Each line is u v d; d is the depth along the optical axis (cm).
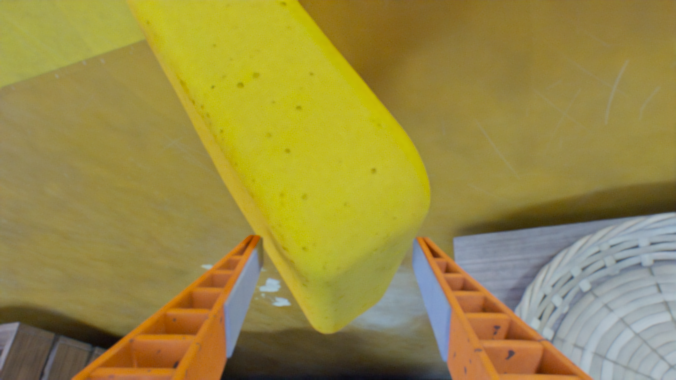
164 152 41.2
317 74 14.4
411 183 13.6
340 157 13.2
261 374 127.4
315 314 21.3
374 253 14.5
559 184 41.6
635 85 31.3
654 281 38.9
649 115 33.6
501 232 46.5
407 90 32.9
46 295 78.6
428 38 29.0
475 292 12.0
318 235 12.9
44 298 80.0
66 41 31.1
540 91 32.3
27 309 86.4
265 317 81.9
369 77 32.1
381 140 13.5
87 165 43.8
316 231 12.9
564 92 32.2
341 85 14.2
